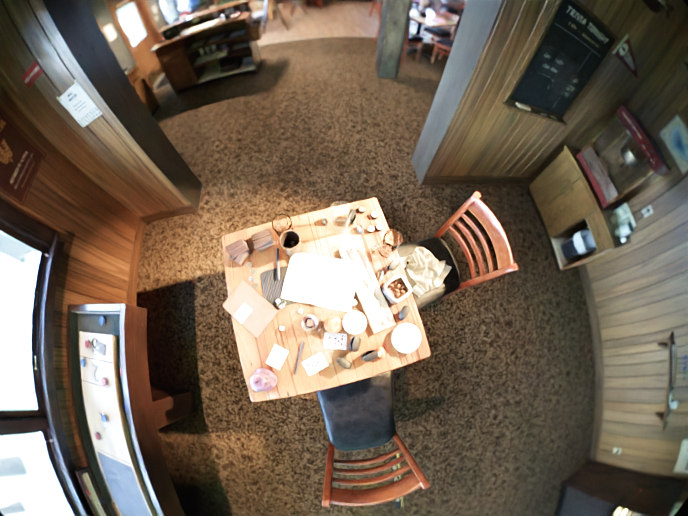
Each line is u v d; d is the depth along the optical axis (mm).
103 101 689
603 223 1131
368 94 2530
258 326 904
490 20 634
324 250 1023
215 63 2762
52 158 716
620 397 920
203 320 1617
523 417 1322
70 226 956
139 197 1540
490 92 1068
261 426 1361
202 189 2024
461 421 1365
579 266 1768
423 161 1886
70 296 911
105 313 910
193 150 2214
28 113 382
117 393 746
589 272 1627
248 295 946
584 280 1695
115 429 657
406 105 2473
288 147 2188
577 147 1446
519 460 1163
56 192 803
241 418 1374
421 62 2967
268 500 1115
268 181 2044
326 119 2339
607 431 906
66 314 846
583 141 1348
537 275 1764
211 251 1810
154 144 1245
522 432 1270
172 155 1493
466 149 1606
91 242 1173
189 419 1330
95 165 1050
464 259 1812
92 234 1185
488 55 822
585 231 1495
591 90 807
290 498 1136
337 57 2918
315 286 964
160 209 1776
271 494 1141
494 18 604
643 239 915
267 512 1063
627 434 620
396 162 2136
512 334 1589
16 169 422
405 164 2131
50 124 567
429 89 2646
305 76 2687
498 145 1546
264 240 968
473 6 675
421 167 1950
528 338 1570
